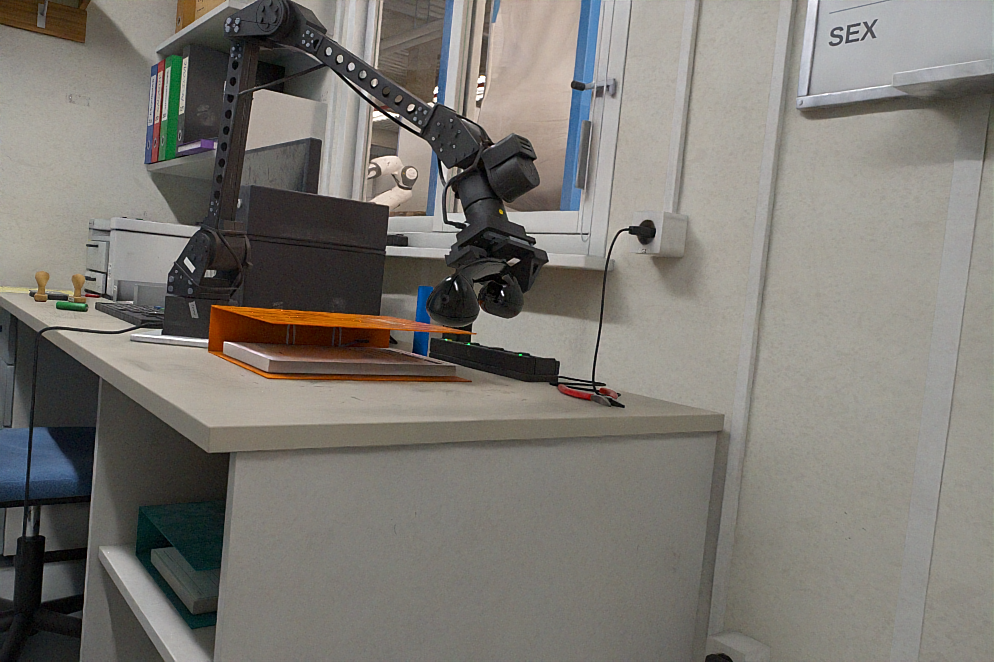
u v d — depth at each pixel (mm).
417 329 1202
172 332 1393
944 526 952
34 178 2589
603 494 1064
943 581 950
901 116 1014
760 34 1184
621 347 1379
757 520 1153
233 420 781
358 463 848
